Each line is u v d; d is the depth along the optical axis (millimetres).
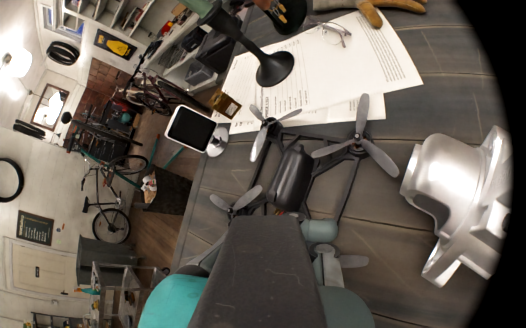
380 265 160
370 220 185
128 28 1974
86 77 3617
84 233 2828
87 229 2865
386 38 196
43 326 2052
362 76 226
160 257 2164
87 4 1530
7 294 1714
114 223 3183
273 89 356
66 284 2546
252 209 312
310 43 313
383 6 190
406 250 142
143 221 2770
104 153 4159
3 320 1452
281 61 336
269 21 431
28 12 1325
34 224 2240
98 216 2783
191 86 2610
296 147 248
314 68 294
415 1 143
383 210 176
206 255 73
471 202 61
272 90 357
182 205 1712
